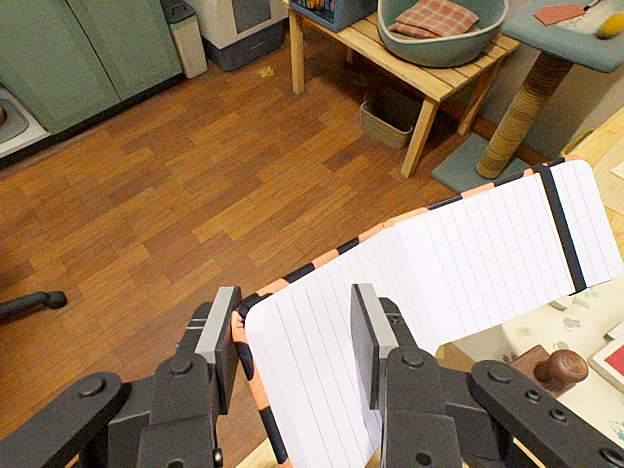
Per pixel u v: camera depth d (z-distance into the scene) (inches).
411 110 60.29
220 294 4.78
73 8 49.30
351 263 5.71
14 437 2.80
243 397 40.75
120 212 53.98
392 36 43.66
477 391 3.24
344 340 5.21
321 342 4.85
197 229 52.24
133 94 62.45
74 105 57.16
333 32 49.64
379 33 49.13
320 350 4.81
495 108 56.31
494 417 3.09
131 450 3.28
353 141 60.68
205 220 53.02
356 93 66.79
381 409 3.77
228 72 70.52
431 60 43.47
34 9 47.25
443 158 58.36
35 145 59.45
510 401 3.02
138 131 62.63
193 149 60.29
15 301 43.11
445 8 46.45
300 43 58.87
